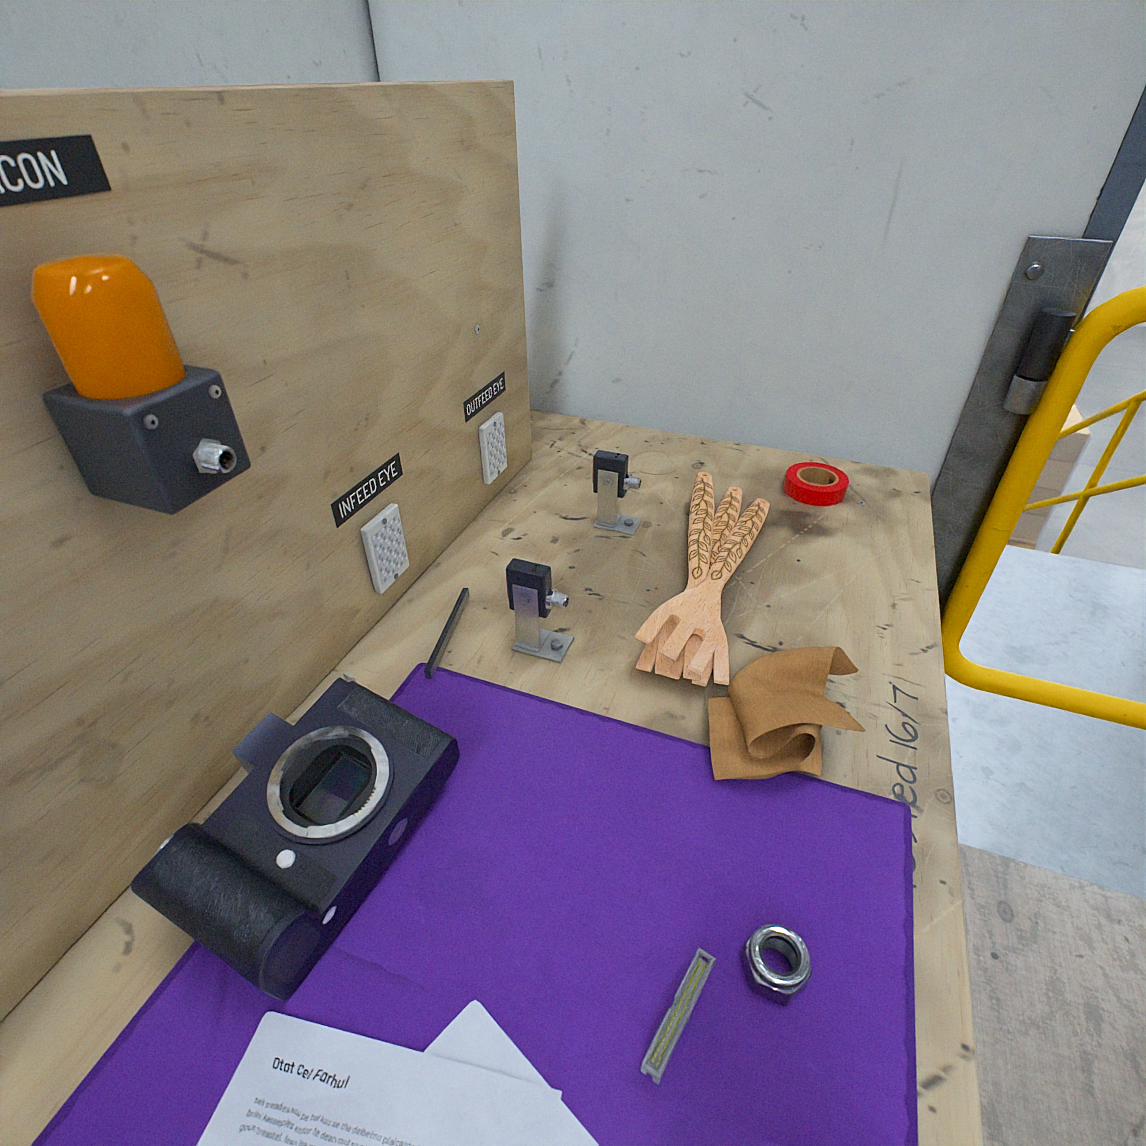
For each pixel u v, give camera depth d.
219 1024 0.317
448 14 0.711
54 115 0.257
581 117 0.721
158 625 0.351
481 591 0.582
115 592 0.324
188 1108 0.291
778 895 0.367
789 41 0.624
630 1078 0.300
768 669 0.471
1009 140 0.609
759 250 0.734
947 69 0.596
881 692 0.489
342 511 0.473
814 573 0.604
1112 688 1.648
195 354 0.337
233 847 0.337
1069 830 1.340
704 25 0.640
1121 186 0.598
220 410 0.299
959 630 0.863
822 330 0.758
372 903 0.363
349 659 0.515
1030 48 0.570
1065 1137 0.953
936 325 0.714
